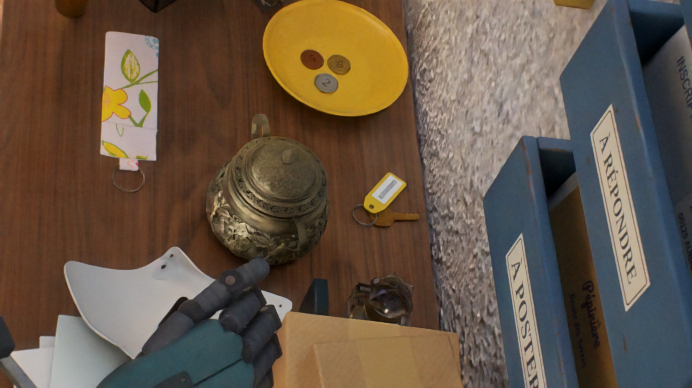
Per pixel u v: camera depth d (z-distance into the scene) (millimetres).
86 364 1185
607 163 884
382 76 1451
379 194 1376
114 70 1375
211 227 1308
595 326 972
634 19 912
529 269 987
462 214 1337
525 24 1232
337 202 1363
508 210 1035
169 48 1413
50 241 1255
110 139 1329
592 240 894
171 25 1430
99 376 1182
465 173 1340
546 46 1182
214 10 1457
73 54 1376
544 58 1183
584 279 995
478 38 1344
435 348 1126
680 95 899
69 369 1179
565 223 1031
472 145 1330
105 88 1361
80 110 1342
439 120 1431
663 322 796
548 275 960
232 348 989
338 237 1340
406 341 1122
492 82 1296
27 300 1217
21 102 1329
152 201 1307
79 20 1402
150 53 1399
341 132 1413
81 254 1256
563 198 1047
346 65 1452
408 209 1382
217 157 1354
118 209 1292
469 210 1320
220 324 991
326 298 1230
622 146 867
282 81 1394
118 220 1285
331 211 1355
